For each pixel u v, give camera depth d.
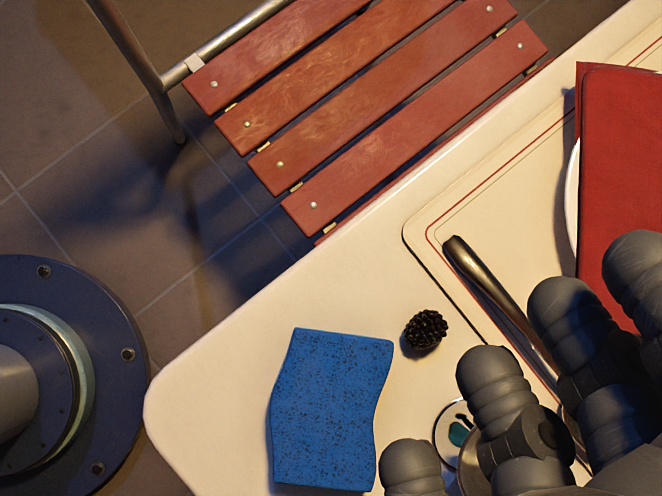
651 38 0.440
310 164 0.708
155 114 1.136
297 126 0.709
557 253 0.420
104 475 1.038
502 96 0.740
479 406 0.119
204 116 1.146
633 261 0.095
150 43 1.144
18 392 0.870
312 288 0.403
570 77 0.434
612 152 0.401
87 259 1.105
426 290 0.412
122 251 1.113
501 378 0.119
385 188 0.716
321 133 0.712
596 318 0.110
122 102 1.131
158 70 1.142
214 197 1.138
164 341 1.111
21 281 1.044
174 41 1.150
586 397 0.104
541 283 0.118
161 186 1.129
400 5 0.733
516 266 0.416
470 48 0.740
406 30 0.732
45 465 1.028
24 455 0.937
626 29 0.442
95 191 1.115
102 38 1.135
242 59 0.707
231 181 1.144
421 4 0.736
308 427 0.370
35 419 0.943
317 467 0.369
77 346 1.011
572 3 1.248
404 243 0.412
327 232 0.706
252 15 0.727
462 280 0.411
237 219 1.140
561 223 0.421
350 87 0.719
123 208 1.118
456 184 0.415
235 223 1.139
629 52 0.437
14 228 1.094
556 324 0.112
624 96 0.405
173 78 0.713
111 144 1.124
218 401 0.392
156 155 1.132
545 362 0.413
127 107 1.131
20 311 0.983
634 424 0.095
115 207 1.117
